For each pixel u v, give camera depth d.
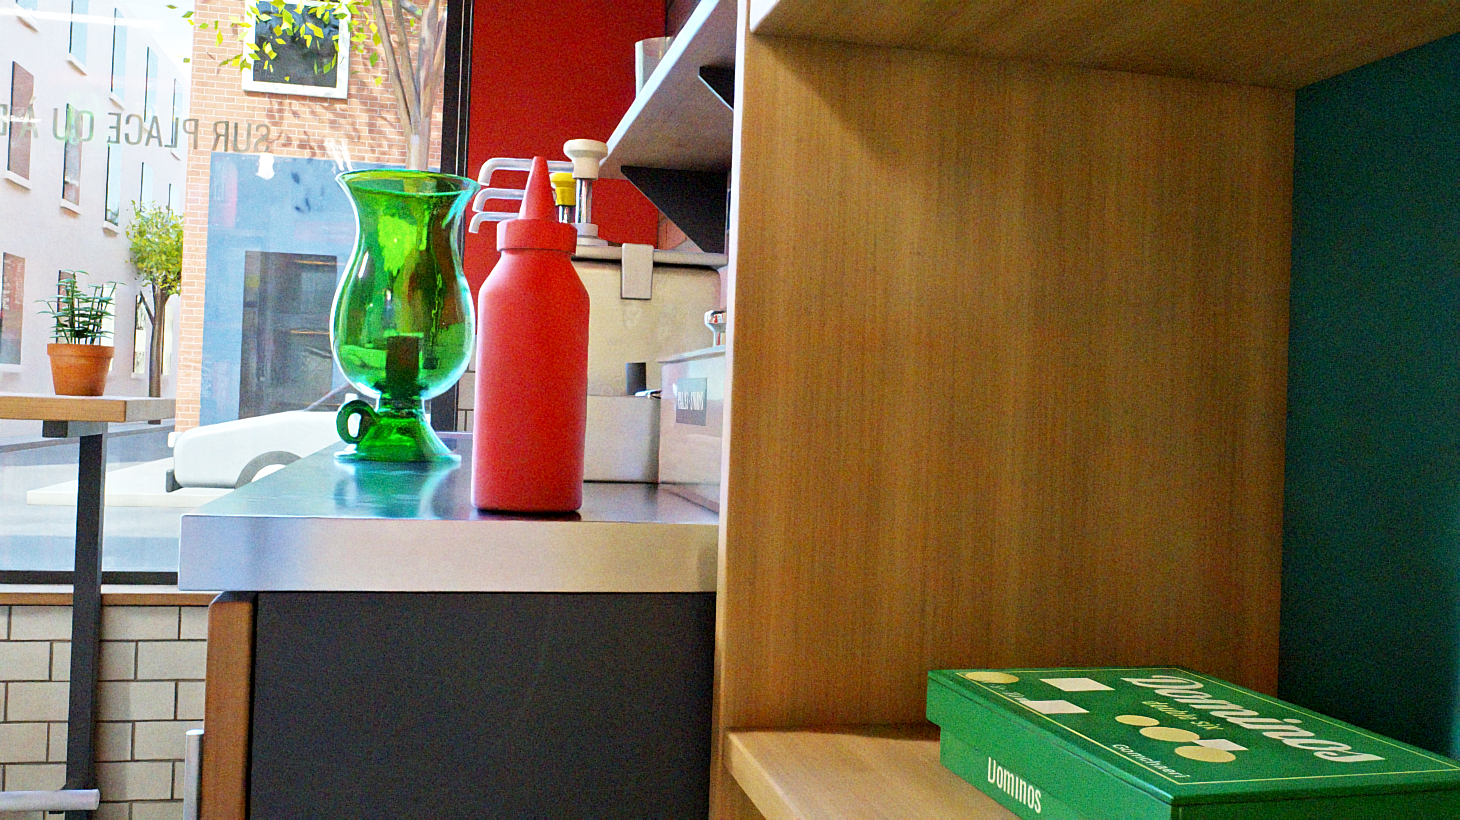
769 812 0.509
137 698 2.473
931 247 0.618
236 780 0.587
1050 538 0.631
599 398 0.920
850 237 0.609
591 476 0.918
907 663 0.614
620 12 2.691
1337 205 0.629
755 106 0.599
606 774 0.624
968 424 0.622
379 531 0.601
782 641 0.600
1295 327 0.657
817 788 0.502
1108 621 0.638
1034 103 0.631
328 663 0.595
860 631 0.609
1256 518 0.657
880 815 0.471
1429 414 0.565
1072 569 0.634
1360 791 0.392
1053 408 0.632
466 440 1.651
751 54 0.599
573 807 0.620
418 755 0.604
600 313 1.151
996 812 0.480
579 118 2.671
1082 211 0.636
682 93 1.521
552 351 0.649
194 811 0.583
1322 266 0.638
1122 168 0.641
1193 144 0.650
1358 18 0.541
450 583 0.608
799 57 0.604
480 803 0.610
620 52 2.691
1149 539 0.643
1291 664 0.649
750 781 0.541
